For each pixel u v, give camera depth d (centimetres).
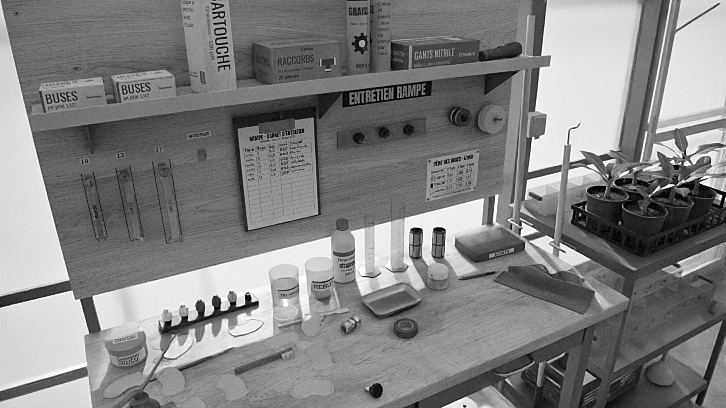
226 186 143.6
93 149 124.3
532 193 196.8
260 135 141.6
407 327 143.9
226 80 121.5
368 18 146.1
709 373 224.4
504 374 140.8
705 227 186.2
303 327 143.6
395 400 120.3
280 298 151.1
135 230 132.4
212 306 151.1
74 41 114.6
